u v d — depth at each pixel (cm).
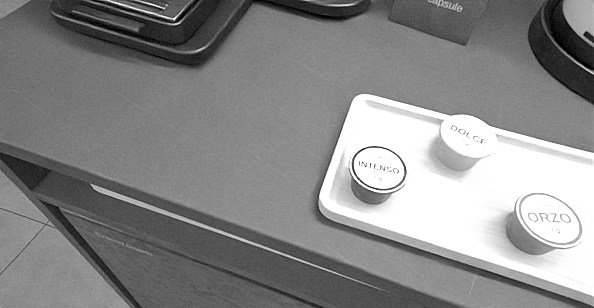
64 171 28.9
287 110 32.2
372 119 31.4
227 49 36.2
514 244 25.3
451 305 24.0
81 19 34.2
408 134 30.7
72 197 42.6
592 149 31.7
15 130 29.2
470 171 28.9
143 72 33.7
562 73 35.8
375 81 34.9
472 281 24.6
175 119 30.9
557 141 32.0
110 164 28.0
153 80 33.2
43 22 36.6
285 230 25.8
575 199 28.1
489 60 37.6
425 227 26.0
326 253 25.1
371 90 34.2
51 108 30.7
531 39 39.2
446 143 27.0
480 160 29.6
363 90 34.1
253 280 41.8
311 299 38.7
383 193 24.3
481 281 24.7
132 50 35.2
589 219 27.2
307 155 29.6
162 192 26.9
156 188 27.1
